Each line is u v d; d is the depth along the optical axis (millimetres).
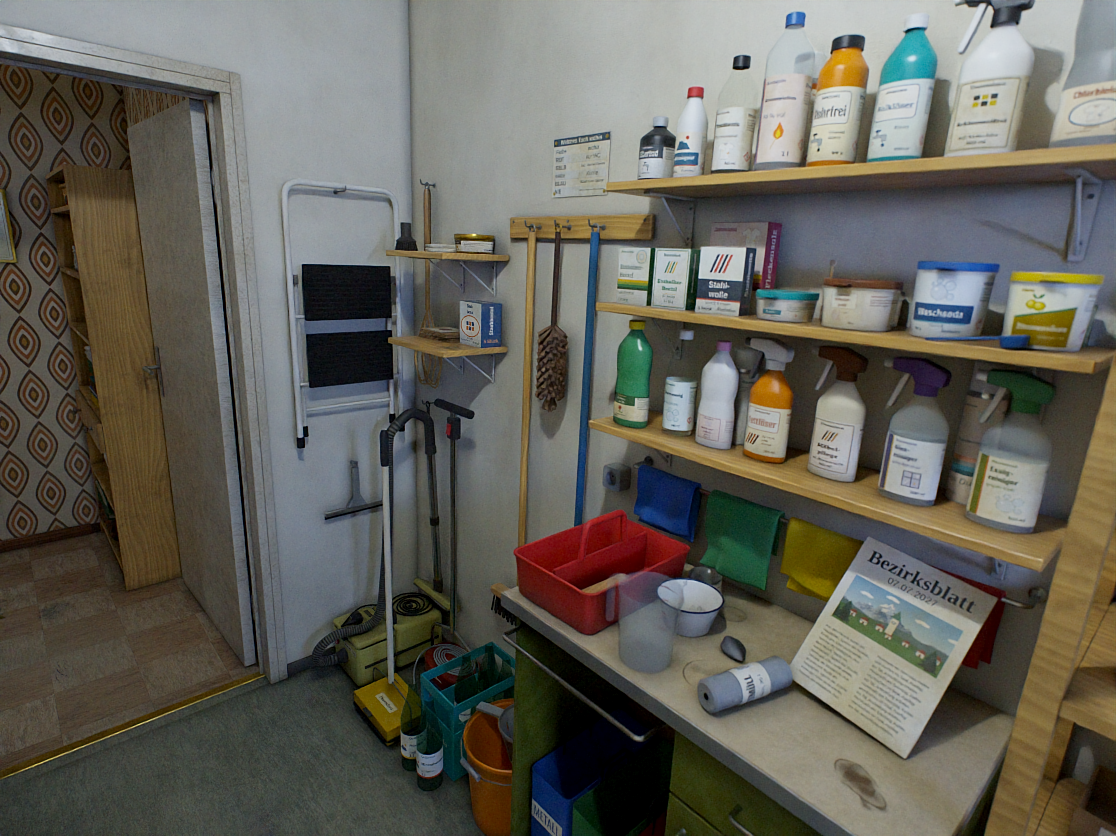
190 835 1722
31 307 3066
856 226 1148
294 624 2339
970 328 910
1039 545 881
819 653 1090
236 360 2068
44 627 2600
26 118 2910
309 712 2190
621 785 1567
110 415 2698
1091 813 881
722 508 1359
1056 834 915
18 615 2674
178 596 2864
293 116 1961
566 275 1735
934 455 981
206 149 1949
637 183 1258
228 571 2369
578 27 1577
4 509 3166
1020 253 974
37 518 3264
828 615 1110
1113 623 879
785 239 1252
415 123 2193
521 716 1491
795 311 1087
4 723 2087
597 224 1557
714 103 1326
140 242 2636
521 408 1971
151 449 2830
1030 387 884
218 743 2039
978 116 874
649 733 1087
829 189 1129
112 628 2611
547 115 1702
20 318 3048
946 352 883
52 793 1835
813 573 1219
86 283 2546
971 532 915
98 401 2663
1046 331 830
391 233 2259
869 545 1125
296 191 2015
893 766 947
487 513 2201
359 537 2443
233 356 2062
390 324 2285
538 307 1842
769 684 1061
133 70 1670
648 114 1455
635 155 1500
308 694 2276
